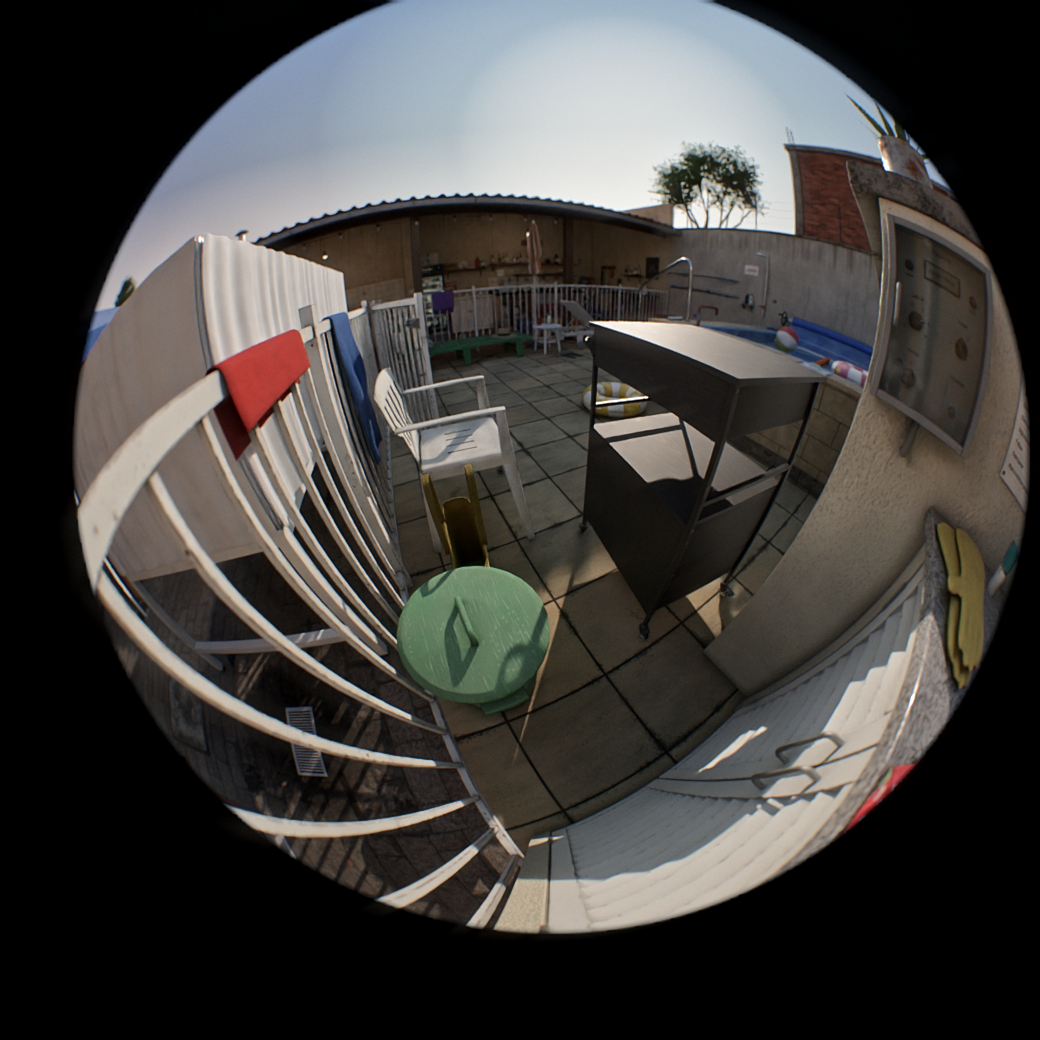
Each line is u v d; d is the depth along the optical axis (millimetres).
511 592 669
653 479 807
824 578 437
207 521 332
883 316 233
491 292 6983
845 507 389
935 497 186
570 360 4119
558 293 7291
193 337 201
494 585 683
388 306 1541
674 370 603
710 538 747
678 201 5384
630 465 868
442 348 3749
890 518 288
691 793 250
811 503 1478
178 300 146
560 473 1839
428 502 785
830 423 1350
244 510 211
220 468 179
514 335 4317
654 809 269
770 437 1821
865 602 326
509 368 3804
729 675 732
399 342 1640
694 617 988
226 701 59
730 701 658
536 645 556
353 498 728
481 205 3313
